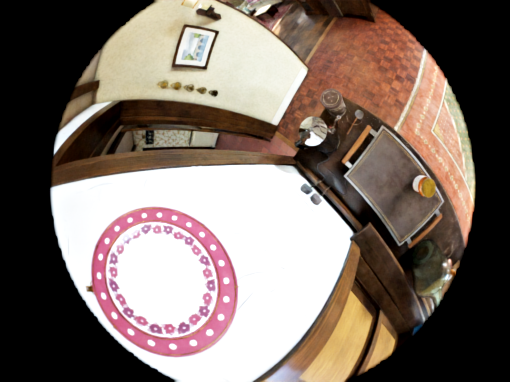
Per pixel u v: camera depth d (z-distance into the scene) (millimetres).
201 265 152
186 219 187
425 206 202
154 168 235
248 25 497
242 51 724
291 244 272
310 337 95
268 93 1273
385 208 351
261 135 1695
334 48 822
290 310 147
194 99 876
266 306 144
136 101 497
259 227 272
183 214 189
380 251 290
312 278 216
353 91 910
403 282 178
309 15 704
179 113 849
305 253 266
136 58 252
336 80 1003
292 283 194
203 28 368
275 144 1838
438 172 359
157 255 123
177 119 868
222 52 653
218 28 432
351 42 615
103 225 88
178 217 181
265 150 1998
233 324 103
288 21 1017
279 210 347
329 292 196
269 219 305
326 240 334
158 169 245
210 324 84
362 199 458
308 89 1296
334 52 853
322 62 1029
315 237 325
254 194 351
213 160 369
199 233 183
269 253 231
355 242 370
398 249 306
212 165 358
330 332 103
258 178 422
